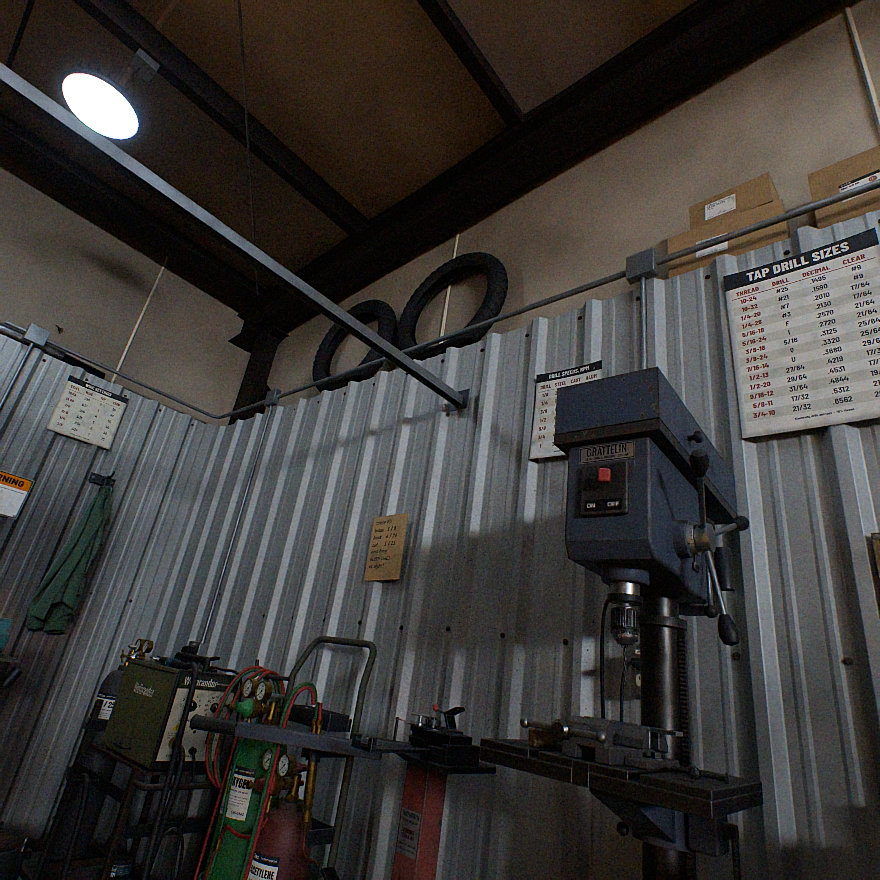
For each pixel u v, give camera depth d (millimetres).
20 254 3272
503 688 1682
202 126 3143
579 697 1527
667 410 1051
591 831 1403
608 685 1515
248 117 3066
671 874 941
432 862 1305
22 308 3236
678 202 2206
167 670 2217
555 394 2001
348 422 2850
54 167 3211
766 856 1154
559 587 1724
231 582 2952
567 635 1649
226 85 2949
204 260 3798
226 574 2982
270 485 3111
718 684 1353
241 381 4252
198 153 3291
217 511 3393
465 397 2301
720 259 1789
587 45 2629
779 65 2161
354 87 2869
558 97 2830
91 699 3040
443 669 1883
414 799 1340
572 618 1648
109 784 2062
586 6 2486
